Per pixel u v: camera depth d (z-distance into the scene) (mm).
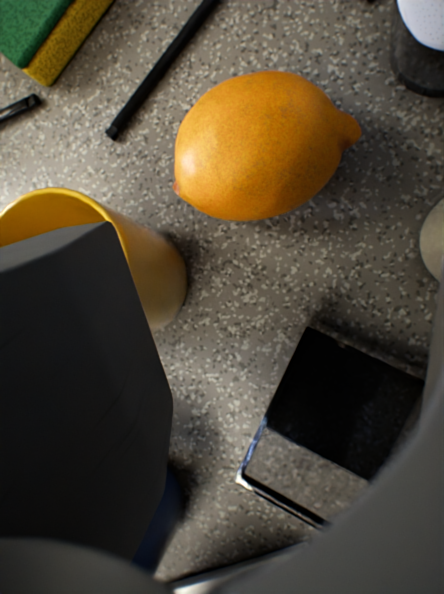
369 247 247
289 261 258
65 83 298
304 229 256
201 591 261
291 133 192
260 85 197
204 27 273
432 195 239
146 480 97
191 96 275
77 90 295
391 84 245
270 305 261
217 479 269
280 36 261
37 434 67
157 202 280
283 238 259
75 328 72
